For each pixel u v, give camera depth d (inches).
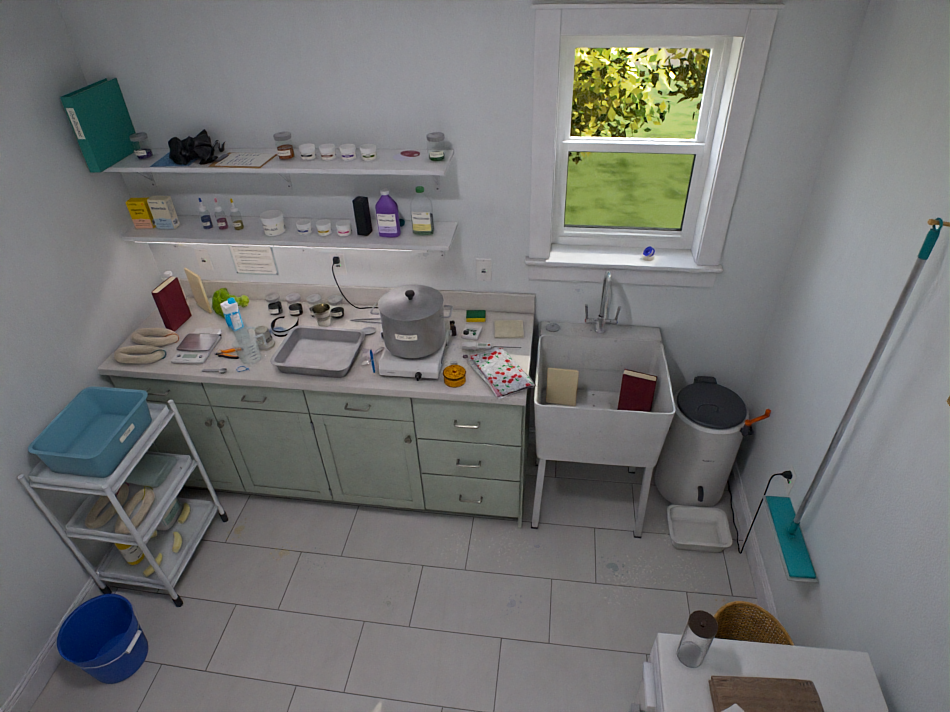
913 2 65.31
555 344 109.84
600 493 122.01
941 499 56.86
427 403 97.68
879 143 71.97
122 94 97.15
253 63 91.34
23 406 88.60
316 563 111.16
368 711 90.17
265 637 99.96
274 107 95.19
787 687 57.85
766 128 86.78
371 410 100.51
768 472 102.88
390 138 95.77
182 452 115.49
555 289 108.68
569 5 79.62
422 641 98.74
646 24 80.44
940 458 57.46
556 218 105.63
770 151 88.68
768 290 102.75
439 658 96.39
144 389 105.46
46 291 91.69
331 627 101.11
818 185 89.07
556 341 109.45
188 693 92.79
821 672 60.71
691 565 108.12
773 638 88.41
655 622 99.86
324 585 107.49
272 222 99.61
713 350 111.93
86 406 97.20
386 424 102.02
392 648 97.94
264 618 102.69
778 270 100.22
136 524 96.12
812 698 57.07
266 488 118.24
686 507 114.37
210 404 106.04
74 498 99.68
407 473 109.62
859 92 77.41
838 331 80.49
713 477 110.02
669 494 116.82
